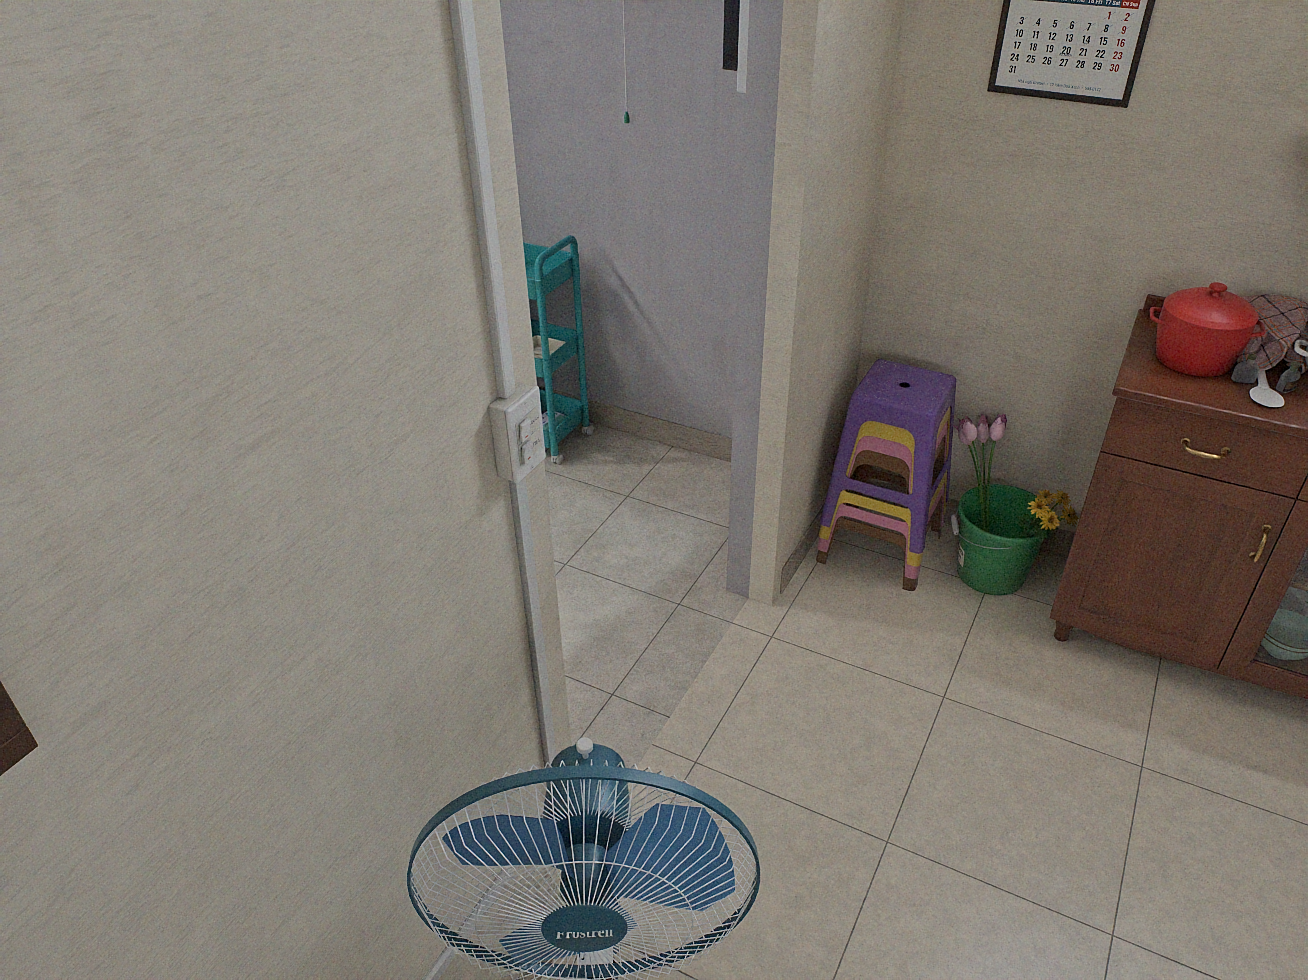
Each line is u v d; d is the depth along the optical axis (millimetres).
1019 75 2474
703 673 2780
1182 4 2247
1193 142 2382
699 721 2644
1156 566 2541
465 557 1398
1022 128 2543
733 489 2815
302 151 946
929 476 2824
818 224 2393
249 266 927
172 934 1080
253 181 905
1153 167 2451
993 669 2780
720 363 3384
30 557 812
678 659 2824
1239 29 2223
